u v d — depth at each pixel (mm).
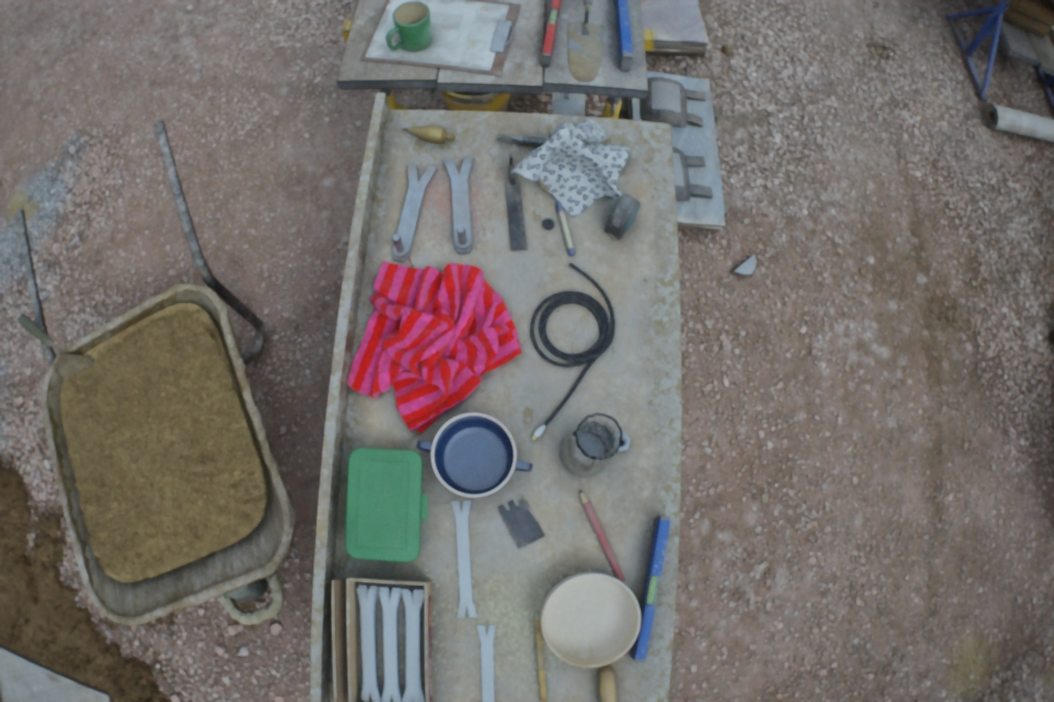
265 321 2029
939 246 2138
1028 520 1812
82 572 1275
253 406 1427
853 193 2188
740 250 2114
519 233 1237
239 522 1351
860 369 1992
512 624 1033
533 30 1413
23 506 1784
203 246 2106
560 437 1130
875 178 2214
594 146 1278
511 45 1398
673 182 1280
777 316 2047
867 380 1980
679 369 1167
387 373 1130
